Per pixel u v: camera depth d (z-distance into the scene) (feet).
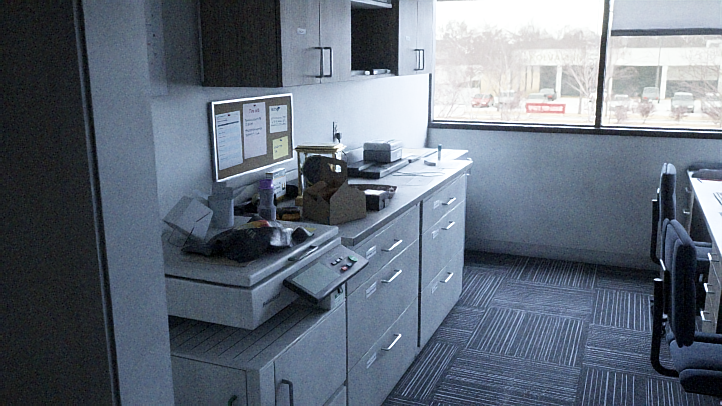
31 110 3.232
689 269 7.109
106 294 3.283
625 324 12.450
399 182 10.942
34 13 3.092
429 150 14.710
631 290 14.238
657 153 14.996
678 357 7.877
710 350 7.918
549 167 16.017
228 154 8.594
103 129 3.147
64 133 3.125
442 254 11.960
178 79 7.593
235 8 7.589
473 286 14.539
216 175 8.363
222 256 6.284
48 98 3.171
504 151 16.368
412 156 13.185
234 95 8.682
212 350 6.283
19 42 3.168
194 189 8.047
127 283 3.389
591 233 15.954
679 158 14.837
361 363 8.547
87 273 3.262
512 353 11.269
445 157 13.795
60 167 3.236
